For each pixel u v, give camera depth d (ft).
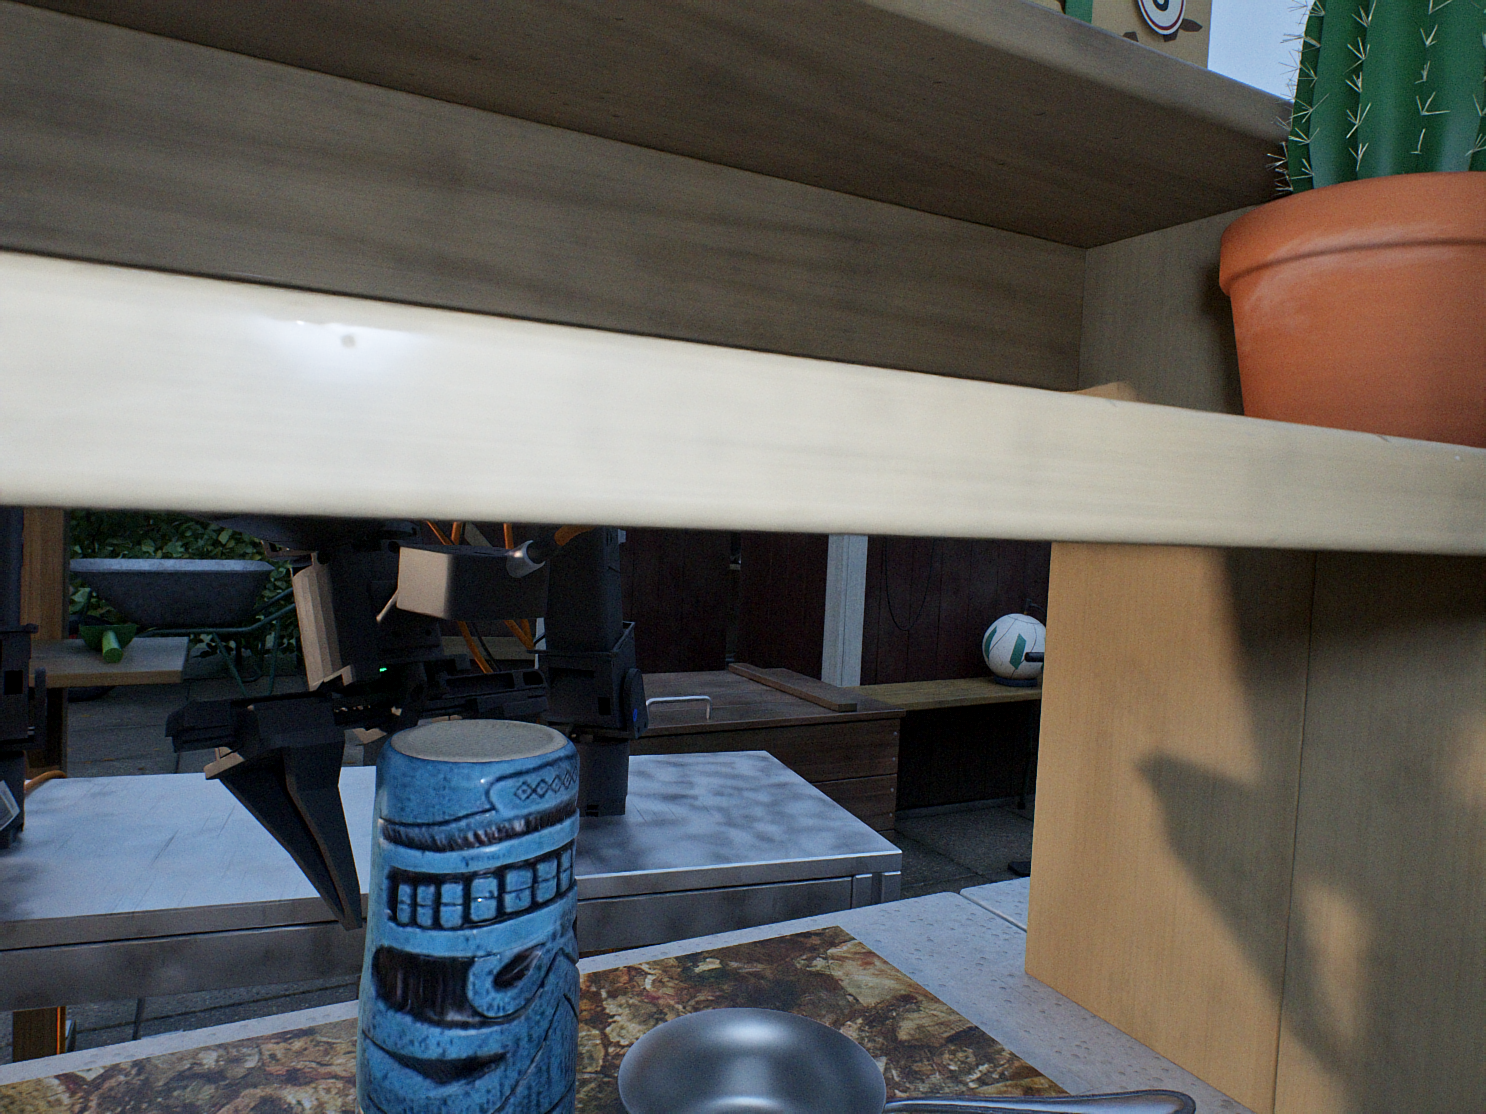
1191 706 1.543
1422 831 1.245
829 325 1.504
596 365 0.287
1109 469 0.389
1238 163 1.308
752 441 0.313
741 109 1.208
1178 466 0.408
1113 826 1.673
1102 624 1.702
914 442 0.343
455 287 1.240
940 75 1.088
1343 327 0.860
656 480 0.299
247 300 0.245
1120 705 1.665
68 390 0.228
